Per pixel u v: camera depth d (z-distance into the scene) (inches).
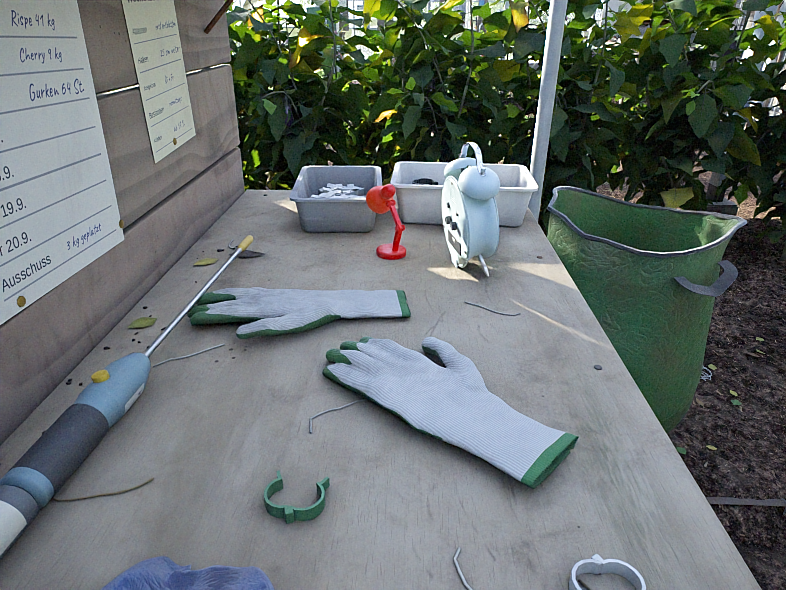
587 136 103.82
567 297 26.84
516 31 92.91
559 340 23.24
